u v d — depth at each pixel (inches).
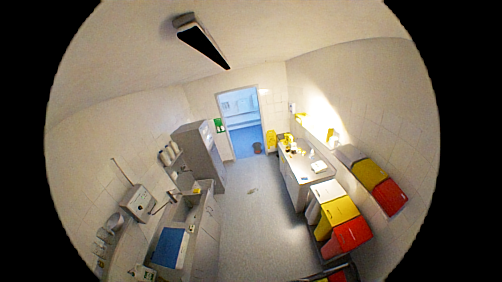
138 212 35.27
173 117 84.92
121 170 36.29
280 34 26.81
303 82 76.07
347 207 40.46
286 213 78.92
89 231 14.36
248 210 88.22
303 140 95.92
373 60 21.97
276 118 123.69
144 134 54.86
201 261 40.59
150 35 12.25
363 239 25.87
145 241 36.62
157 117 67.09
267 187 104.40
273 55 61.39
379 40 15.66
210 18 13.90
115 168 34.85
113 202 29.67
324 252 42.80
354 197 42.91
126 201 32.89
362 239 26.11
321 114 64.43
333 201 45.66
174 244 37.12
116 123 38.15
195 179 97.59
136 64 20.01
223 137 133.00
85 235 11.72
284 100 114.46
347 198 44.02
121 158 38.78
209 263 45.53
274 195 95.33
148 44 14.60
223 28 18.75
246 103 207.25
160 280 25.11
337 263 38.74
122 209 32.60
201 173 94.17
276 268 48.54
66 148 14.33
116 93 32.74
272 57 68.51
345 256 39.96
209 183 94.76
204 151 83.75
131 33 9.14
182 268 31.99
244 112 220.55
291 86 98.63
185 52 26.40
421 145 10.89
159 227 47.80
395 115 20.01
